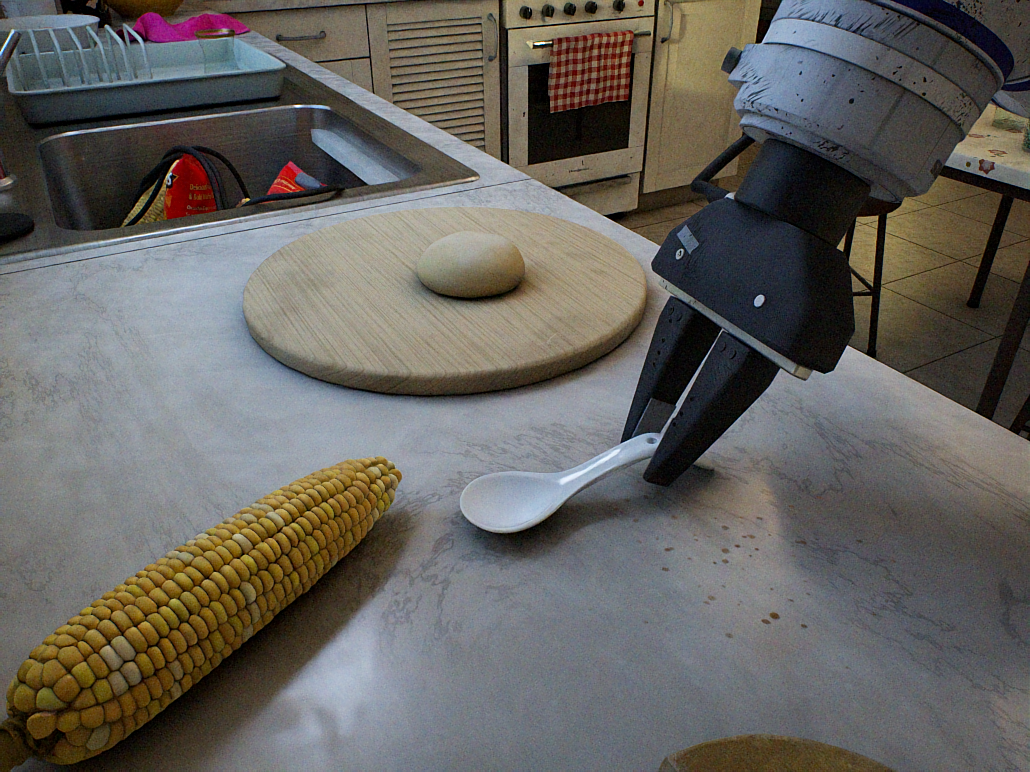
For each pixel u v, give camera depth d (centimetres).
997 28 30.7
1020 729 29.6
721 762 25.4
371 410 47.8
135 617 28.6
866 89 31.5
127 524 39.3
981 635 33.3
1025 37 31.9
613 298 56.9
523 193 81.2
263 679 31.6
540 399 48.7
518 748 29.1
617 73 282.2
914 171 32.8
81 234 71.5
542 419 46.9
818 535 38.5
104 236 71.0
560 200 79.4
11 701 27.4
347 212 76.8
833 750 25.8
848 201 35.0
